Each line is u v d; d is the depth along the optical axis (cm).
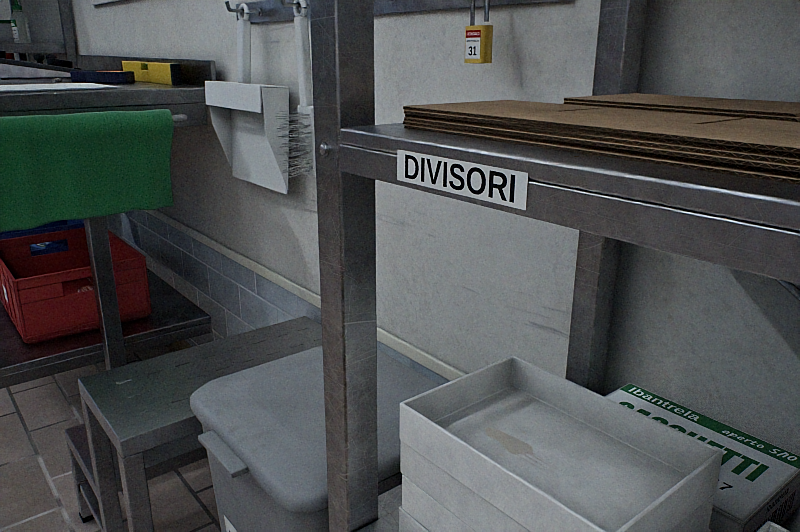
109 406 101.3
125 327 166.1
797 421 64.3
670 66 67.4
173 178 191.1
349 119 47.2
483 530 47.5
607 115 39.6
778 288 63.3
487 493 46.0
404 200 106.8
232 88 130.1
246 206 155.2
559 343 86.6
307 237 134.8
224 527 92.3
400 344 114.4
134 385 107.7
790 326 63.1
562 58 77.6
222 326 181.5
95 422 110.9
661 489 47.0
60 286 156.3
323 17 45.5
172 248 202.3
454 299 101.8
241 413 82.9
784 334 63.7
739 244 25.9
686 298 71.0
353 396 54.2
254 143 138.3
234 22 141.8
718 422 66.0
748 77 61.7
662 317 73.8
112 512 117.0
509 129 38.9
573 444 52.4
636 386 73.1
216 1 146.7
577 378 79.2
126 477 94.4
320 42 46.4
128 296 167.4
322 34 46.0
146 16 182.8
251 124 138.2
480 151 36.2
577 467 49.5
